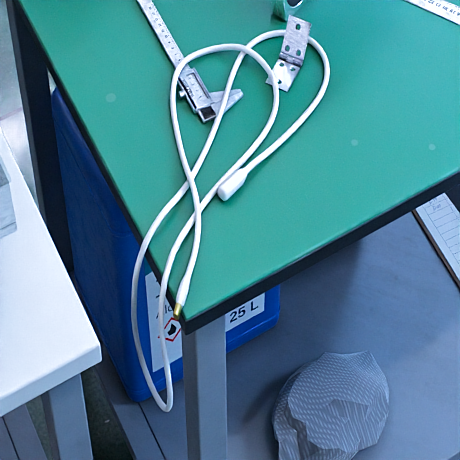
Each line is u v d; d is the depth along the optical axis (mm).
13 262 1220
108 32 1421
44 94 1735
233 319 1818
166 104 1346
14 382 1134
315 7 1433
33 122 1756
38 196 1890
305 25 1364
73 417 1240
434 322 1905
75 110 1351
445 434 1785
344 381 1753
